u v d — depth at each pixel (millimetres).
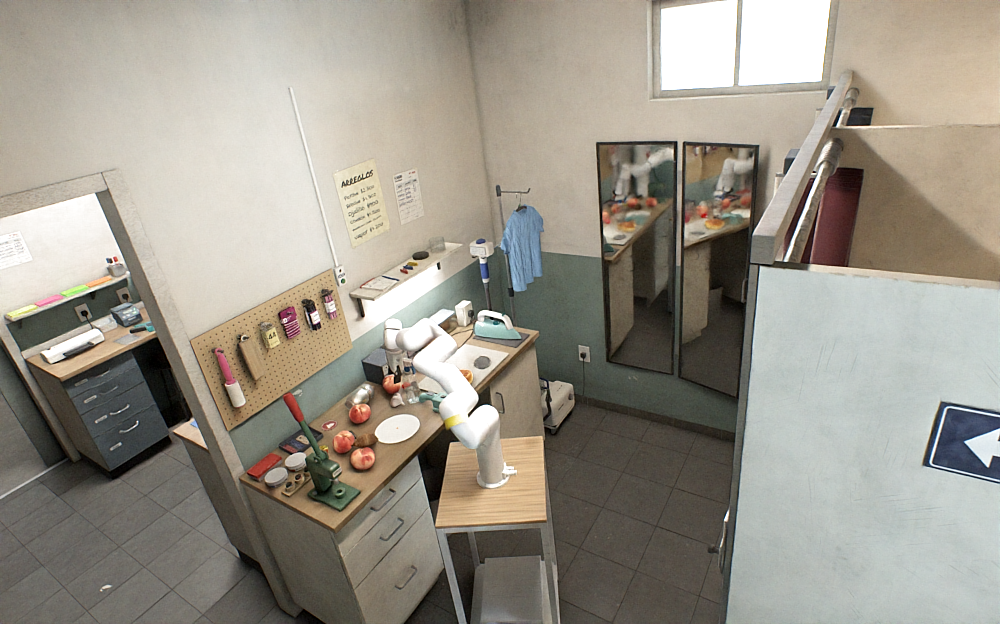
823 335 759
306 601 2502
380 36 2590
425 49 2858
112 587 2923
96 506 3519
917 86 2173
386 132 2712
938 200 1443
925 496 777
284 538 2294
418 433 2390
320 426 2521
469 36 3136
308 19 2253
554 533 2902
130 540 3216
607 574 2643
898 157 1451
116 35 1691
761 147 2575
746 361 836
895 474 787
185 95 1890
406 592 2425
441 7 2913
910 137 1419
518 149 3284
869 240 1571
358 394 2576
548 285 3599
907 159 1442
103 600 2853
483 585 2389
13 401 3723
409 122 2837
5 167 1513
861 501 833
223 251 2089
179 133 1892
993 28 1985
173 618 2708
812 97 2380
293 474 2245
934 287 663
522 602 2294
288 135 2254
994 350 657
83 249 3847
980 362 670
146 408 3822
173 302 1947
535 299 3708
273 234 2262
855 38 2214
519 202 3443
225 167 2049
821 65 2388
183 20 1849
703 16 2550
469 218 3393
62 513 3497
